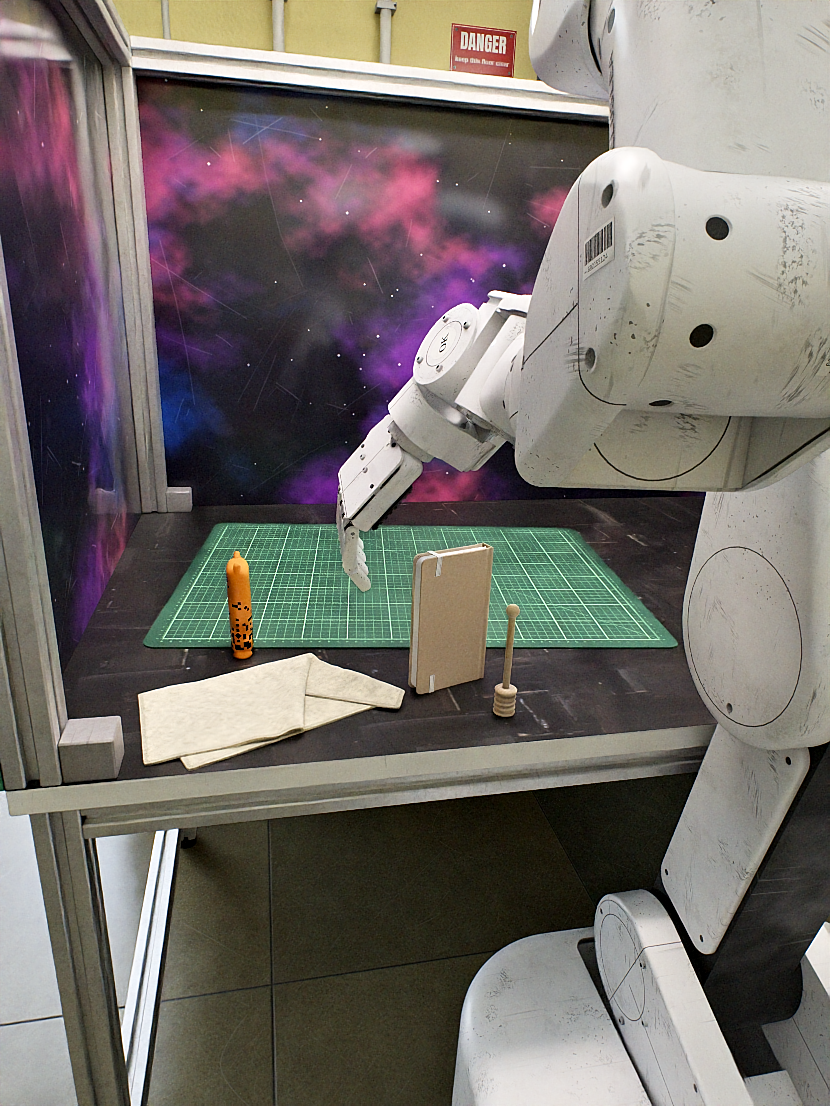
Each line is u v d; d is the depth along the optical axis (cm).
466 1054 71.3
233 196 113.6
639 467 33.5
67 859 59.7
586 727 66.1
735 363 24.4
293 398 125.8
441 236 122.1
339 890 137.5
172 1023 111.3
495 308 56.5
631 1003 70.8
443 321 61.2
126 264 110.1
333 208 117.2
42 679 52.3
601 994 87.4
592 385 25.2
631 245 22.2
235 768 58.3
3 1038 108.1
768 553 47.5
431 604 67.4
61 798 55.7
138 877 138.6
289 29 163.1
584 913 134.7
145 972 96.0
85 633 79.8
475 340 56.8
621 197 22.8
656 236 22.1
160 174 110.5
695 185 23.2
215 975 119.4
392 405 63.0
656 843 153.1
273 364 123.2
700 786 65.3
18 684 52.9
